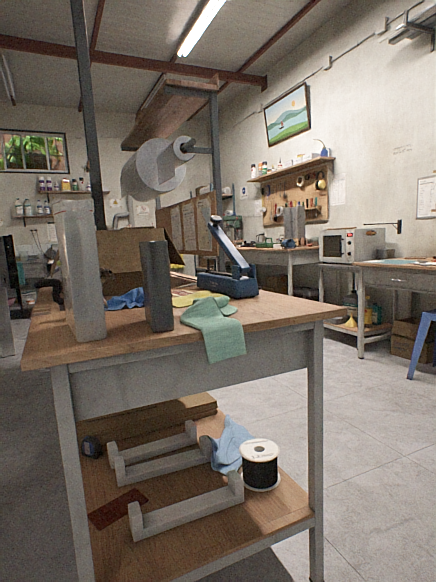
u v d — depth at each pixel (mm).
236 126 5404
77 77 4445
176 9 3245
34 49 3545
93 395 724
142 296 1087
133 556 880
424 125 2799
